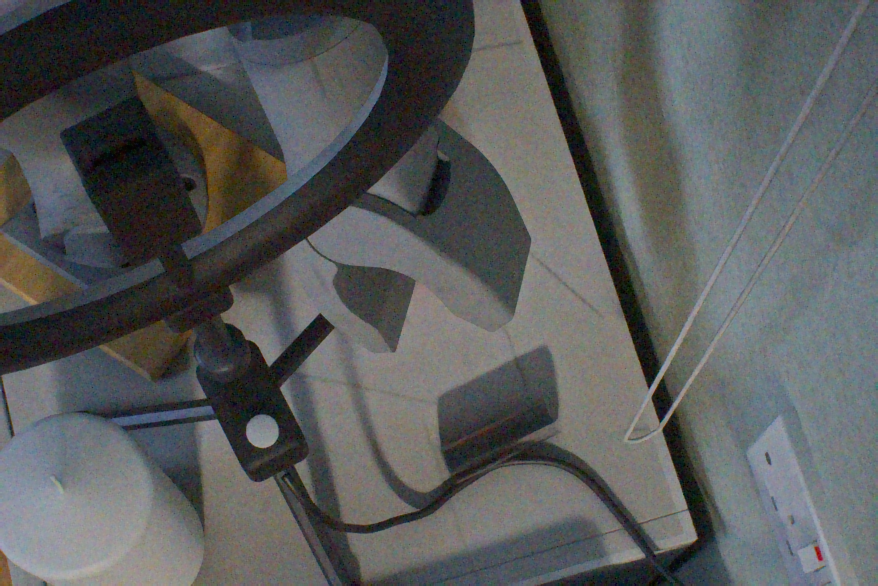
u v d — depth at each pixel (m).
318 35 0.741
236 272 0.670
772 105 0.665
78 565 0.775
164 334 0.986
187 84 1.051
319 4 0.492
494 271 0.837
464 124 1.042
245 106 1.046
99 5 0.444
